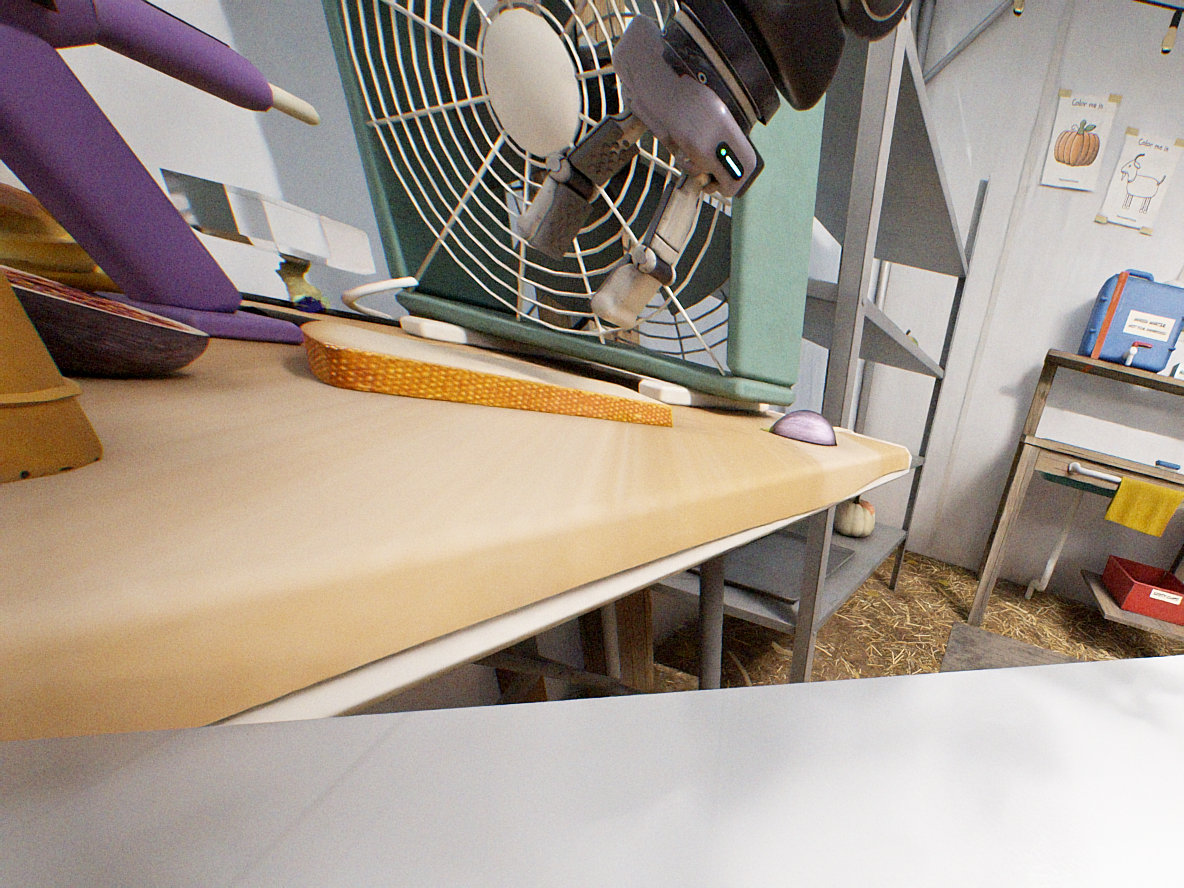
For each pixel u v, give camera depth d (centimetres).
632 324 21.5
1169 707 9.4
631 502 13.7
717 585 44.0
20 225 17.6
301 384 16.3
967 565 220.4
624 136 18.9
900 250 120.1
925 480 209.1
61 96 15.3
